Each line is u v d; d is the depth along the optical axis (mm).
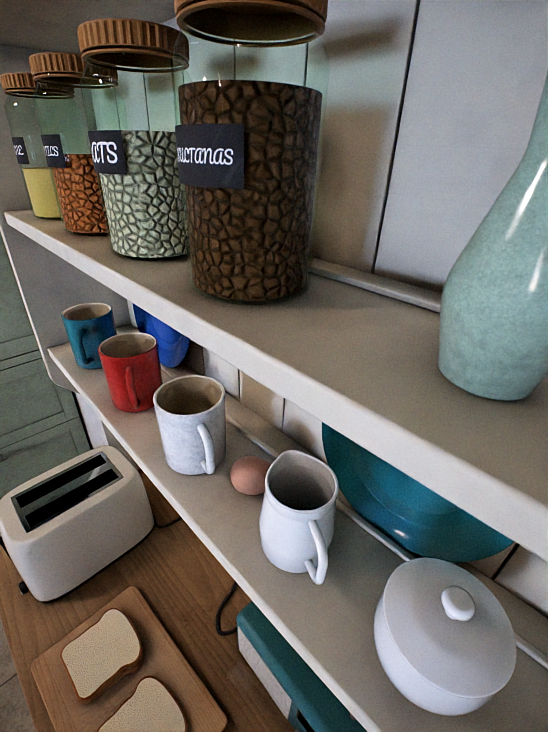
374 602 309
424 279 280
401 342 197
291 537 300
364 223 301
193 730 515
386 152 267
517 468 118
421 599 242
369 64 252
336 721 447
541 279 119
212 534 361
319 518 293
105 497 672
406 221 275
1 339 1390
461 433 133
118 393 501
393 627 232
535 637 285
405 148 256
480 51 205
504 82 202
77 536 646
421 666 213
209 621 662
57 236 399
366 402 148
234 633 646
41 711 534
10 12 352
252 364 189
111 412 520
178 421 376
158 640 616
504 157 216
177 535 812
